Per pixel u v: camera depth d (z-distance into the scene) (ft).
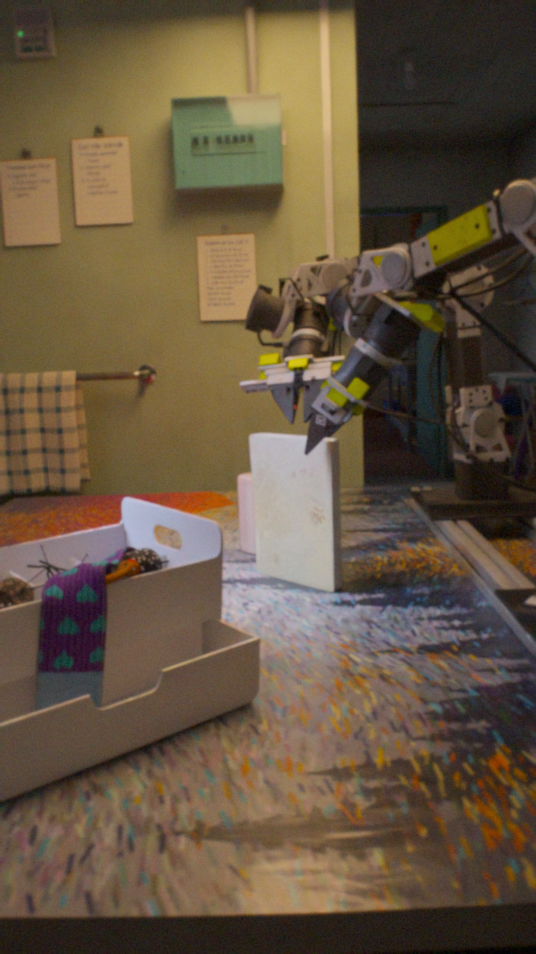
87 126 5.827
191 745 2.150
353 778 1.957
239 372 6.146
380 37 11.262
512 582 3.118
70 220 5.962
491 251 2.833
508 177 18.277
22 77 5.770
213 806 1.858
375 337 3.187
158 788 1.942
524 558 3.812
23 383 5.935
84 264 6.022
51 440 6.021
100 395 6.212
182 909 1.509
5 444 6.045
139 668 2.450
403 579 3.561
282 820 1.793
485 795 1.856
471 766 1.987
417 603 3.234
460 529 3.999
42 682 2.118
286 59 5.698
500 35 11.254
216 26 5.666
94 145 5.834
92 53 5.725
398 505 5.118
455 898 1.510
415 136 17.127
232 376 6.154
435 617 3.064
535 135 16.260
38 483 6.103
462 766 1.989
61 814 1.840
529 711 2.265
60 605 2.111
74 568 2.201
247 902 1.524
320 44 5.659
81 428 6.145
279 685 2.512
